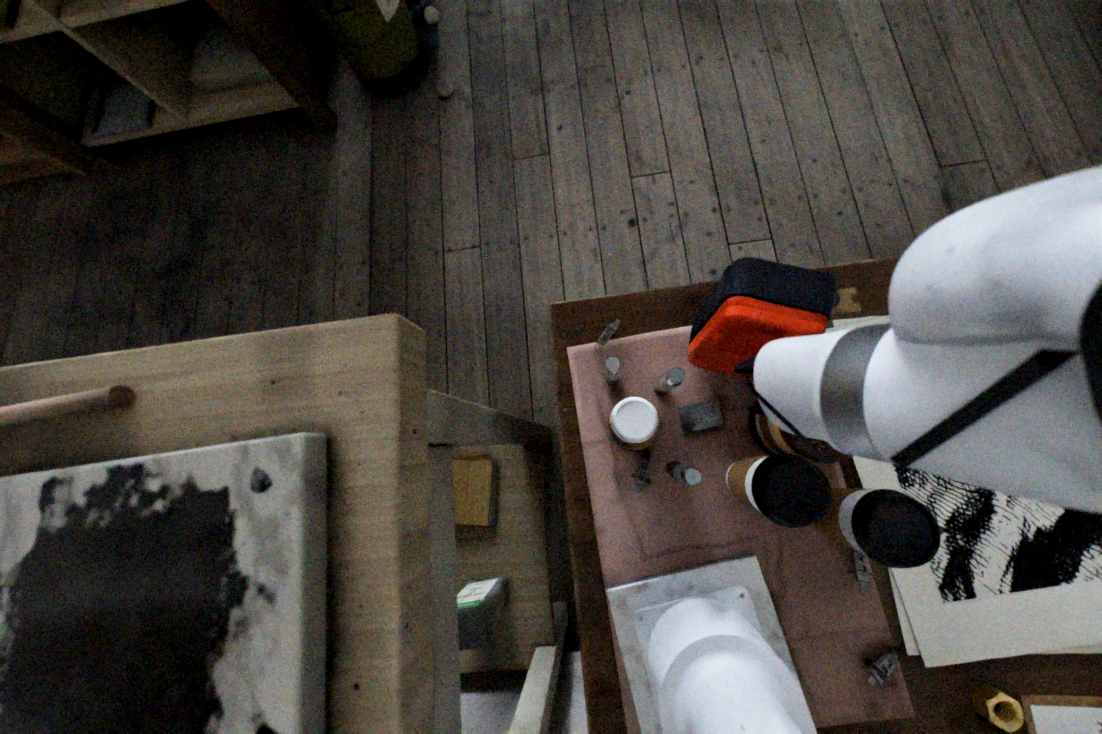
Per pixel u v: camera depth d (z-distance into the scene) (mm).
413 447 220
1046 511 363
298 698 165
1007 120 1089
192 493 188
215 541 182
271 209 1320
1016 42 1135
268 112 1275
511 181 1233
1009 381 115
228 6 971
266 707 165
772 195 1123
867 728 348
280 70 1137
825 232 1082
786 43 1223
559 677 791
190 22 1329
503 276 1167
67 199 1436
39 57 1256
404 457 208
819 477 295
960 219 124
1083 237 80
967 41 1153
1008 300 97
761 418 376
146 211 1380
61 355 1293
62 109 1299
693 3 1296
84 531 191
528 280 1155
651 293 455
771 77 1204
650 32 1292
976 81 1124
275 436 212
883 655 350
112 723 170
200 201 1362
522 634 759
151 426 222
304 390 215
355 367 215
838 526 317
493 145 1269
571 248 1161
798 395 207
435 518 309
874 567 372
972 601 355
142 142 1453
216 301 1267
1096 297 76
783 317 272
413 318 1172
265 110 1266
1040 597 350
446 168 1272
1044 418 113
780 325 272
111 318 1301
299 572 176
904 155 1102
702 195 1148
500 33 1364
